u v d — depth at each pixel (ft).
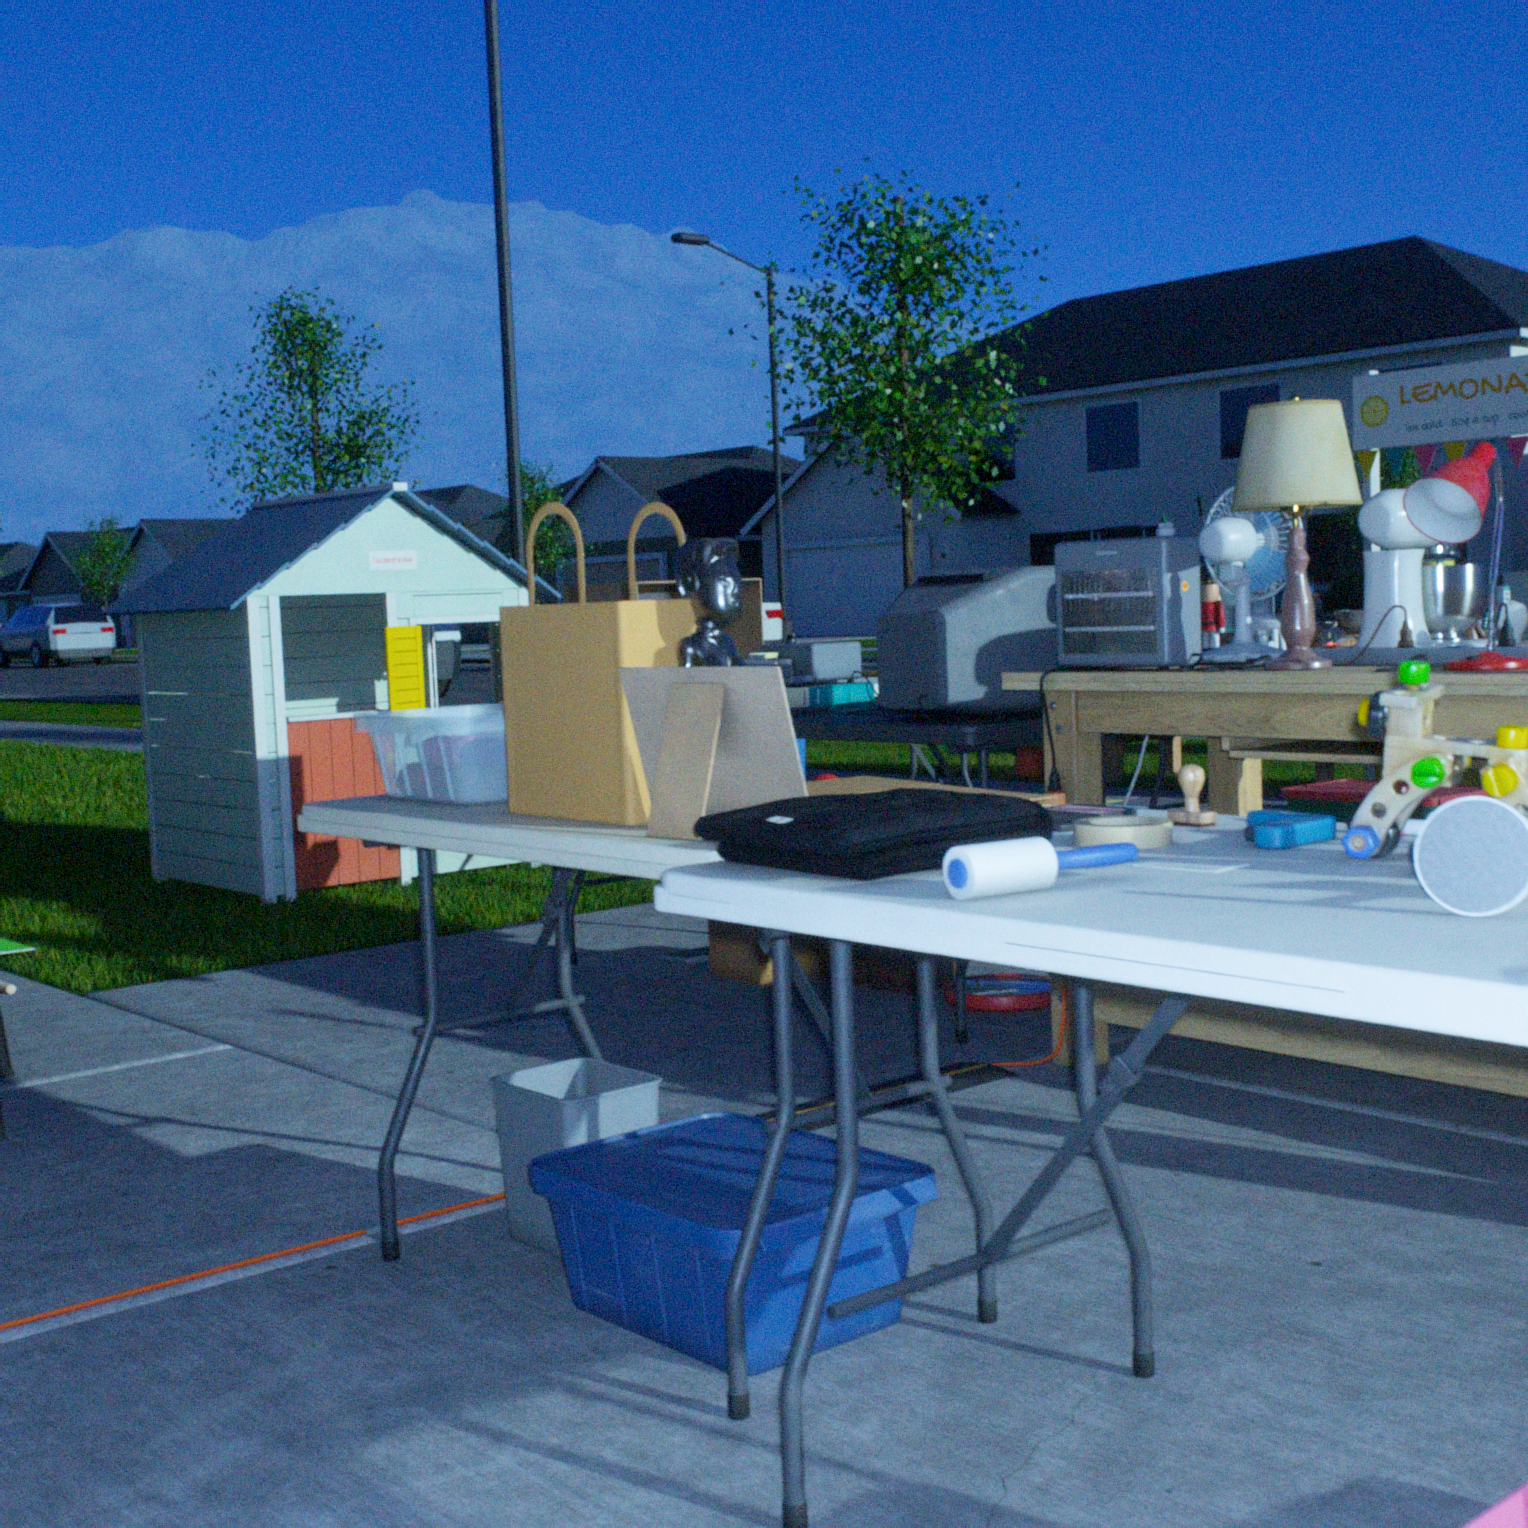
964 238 41.365
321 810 10.120
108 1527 7.494
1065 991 14.005
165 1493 7.765
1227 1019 13.006
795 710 16.536
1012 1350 8.874
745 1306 8.586
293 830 23.772
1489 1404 8.115
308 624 27.329
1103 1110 7.323
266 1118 13.515
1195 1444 7.838
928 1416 8.199
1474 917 5.569
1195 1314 9.227
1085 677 13.427
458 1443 8.116
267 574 23.319
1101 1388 8.418
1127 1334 9.012
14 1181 12.226
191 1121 13.516
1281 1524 7.152
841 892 6.498
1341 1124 12.335
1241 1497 7.372
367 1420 8.384
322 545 23.596
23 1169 12.489
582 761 8.965
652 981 17.874
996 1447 7.878
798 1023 15.867
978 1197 9.124
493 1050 15.324
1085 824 7.418
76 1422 8.491
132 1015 17.262
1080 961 5.649
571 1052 15.149
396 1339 9.304
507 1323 9.454
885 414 41.969
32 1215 11.504
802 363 43.292
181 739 25.041
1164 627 13.098
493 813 9.467
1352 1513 7.216
